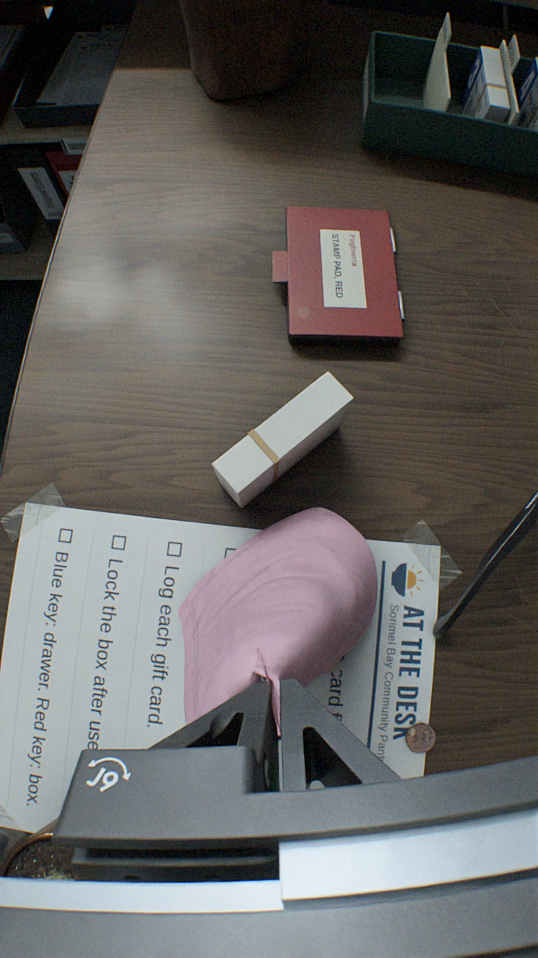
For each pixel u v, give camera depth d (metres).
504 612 0.294
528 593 0.297
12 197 0.975
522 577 0.300
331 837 0.060
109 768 0.072
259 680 0.123
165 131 0.379
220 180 0.366
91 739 0.268
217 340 0.331
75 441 0.311
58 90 0.703
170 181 0.365
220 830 0.061
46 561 0.292
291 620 0.155
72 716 0.270
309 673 0.156
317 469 0.312
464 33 0.433
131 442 0.312
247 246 0.351
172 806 0.065
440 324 0.341
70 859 0.202
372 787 0.065
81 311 0.334
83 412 0.316
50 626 0.282
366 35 0.423
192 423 0.316
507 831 0.057
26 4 0.724
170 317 0.334
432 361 0.333
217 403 0.320
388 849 0.058
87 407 0.317
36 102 0.702
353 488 0.310
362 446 0.317
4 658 0.276
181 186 0.363
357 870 0.056
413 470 0.314
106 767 0.072
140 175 0.366
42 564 0.291
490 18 0.700
